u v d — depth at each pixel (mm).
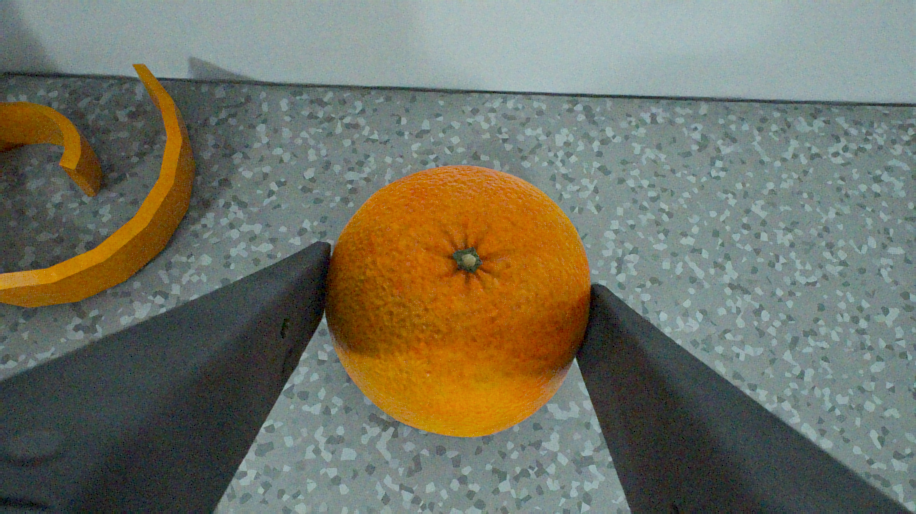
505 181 155
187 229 189
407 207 147
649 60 211
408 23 194
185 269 185
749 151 217
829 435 183
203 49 202
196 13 189
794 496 72
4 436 60
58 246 184
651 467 104
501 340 136
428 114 212
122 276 177
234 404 96
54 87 203
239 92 209
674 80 221
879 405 187
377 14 190
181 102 205
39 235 185
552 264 145
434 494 168
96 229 187
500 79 218
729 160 215
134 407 68
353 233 149
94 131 199
